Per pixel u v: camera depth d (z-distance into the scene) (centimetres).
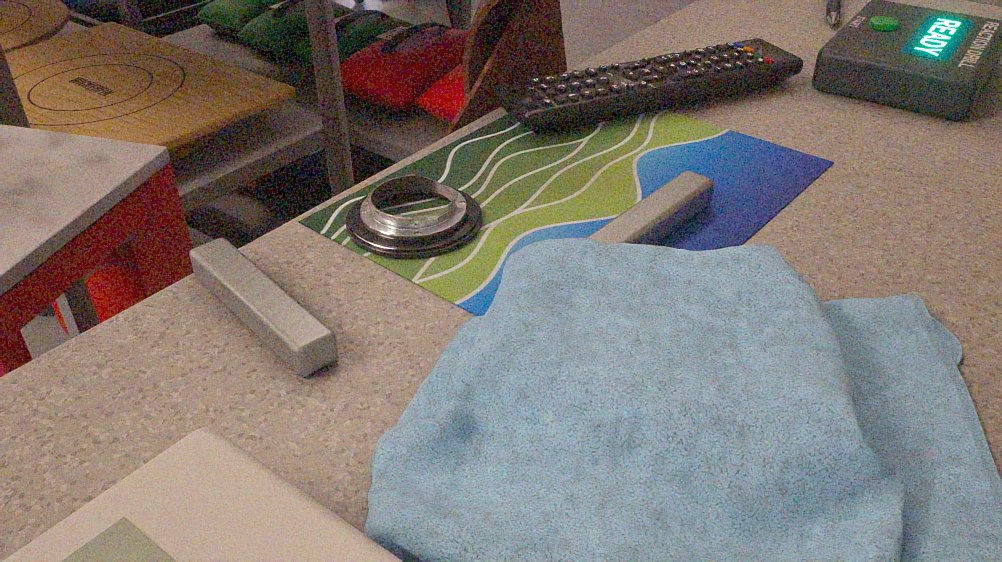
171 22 201.6
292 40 170.0
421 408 33.1
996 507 29.4
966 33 59.0
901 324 36.8
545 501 28.5
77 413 33.8
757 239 43.7
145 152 77.8
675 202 43.3
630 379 30.3
